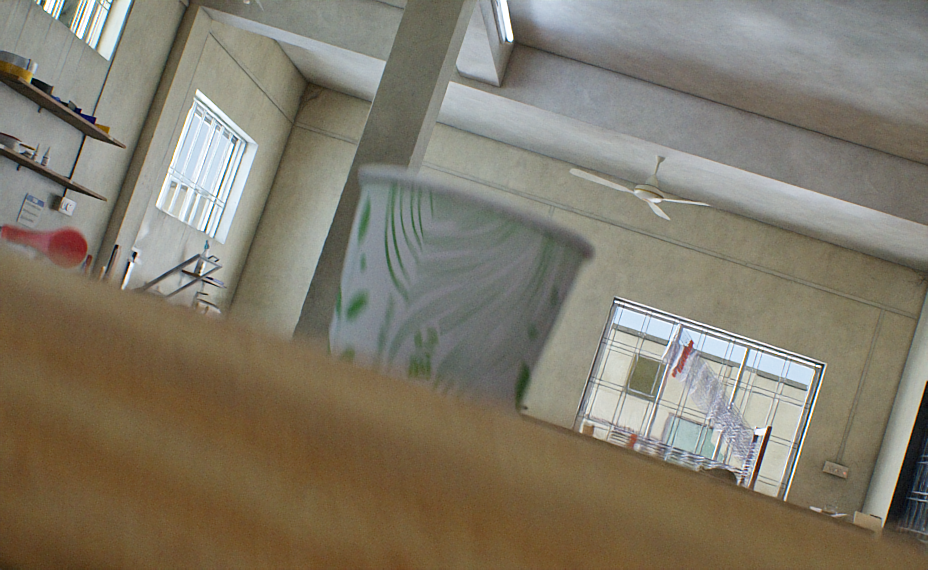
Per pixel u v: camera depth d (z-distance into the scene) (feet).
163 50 27.142
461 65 26.069
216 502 0.647
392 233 1.306
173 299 0.677
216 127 33.289
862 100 23.372
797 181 26.102
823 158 26.112
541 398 36.156
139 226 28.113
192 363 0.666
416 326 1.285
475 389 1.299
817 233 35.326
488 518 0.598
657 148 26.777
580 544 0.581
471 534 0.599
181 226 31.375
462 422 0.611
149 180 27.851
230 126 33.467
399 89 20.319
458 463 0.608
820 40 21.148
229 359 0.659
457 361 1.288
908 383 34.366
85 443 0.679
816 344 35.708
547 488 0.591
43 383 0.694
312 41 27.466
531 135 35.008
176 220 30.925
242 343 0.658
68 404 0.687
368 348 1.301
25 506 0.684
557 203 36.752
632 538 0.574
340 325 1.339
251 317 37.099
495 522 0.597
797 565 0.548
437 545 0.604
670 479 0.573
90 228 26.363
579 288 36.423
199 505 0.650
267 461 0.642
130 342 0.681
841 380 35.541
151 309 0.680
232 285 36.778
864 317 35.685
